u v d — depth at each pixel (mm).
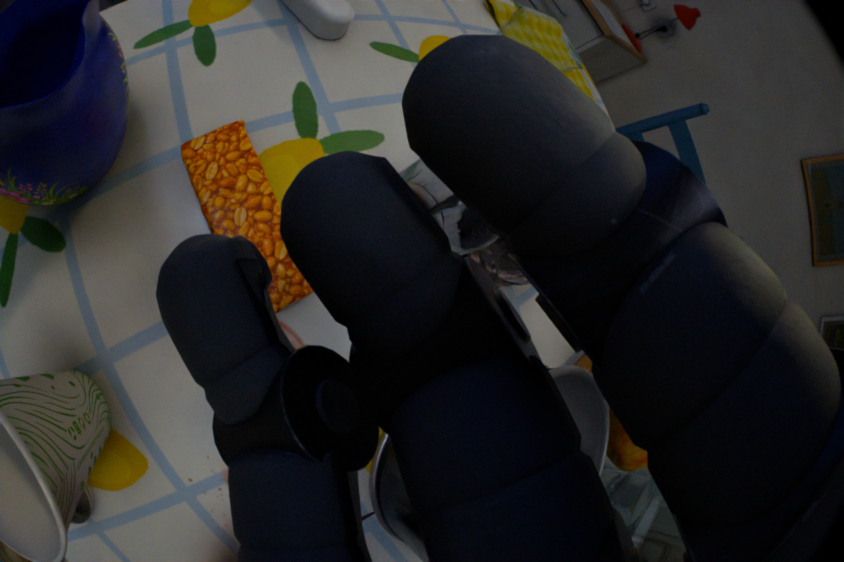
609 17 715
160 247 155
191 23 154
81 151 83
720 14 432
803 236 525
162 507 137
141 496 131
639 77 1023
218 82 170
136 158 145
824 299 436
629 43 775
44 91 77
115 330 138
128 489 127
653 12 735
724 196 905
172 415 152
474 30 291
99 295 134
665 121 508
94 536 100
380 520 204
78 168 89
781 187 584
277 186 191
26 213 101
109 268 138
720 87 673
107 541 105
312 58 202
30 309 104
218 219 161
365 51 223
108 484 120
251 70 181
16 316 97
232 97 175
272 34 186
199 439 158
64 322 119
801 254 557
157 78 147
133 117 142
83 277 128
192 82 161
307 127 200
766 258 768
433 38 259
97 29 55
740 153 737
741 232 874
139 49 136
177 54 152
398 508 176
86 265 130
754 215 778
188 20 152
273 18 186
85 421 94
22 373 95
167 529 134
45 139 58
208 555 144
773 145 546
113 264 140
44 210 110
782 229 641
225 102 173
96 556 94
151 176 151
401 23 243
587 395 224
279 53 190
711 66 655
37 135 53
